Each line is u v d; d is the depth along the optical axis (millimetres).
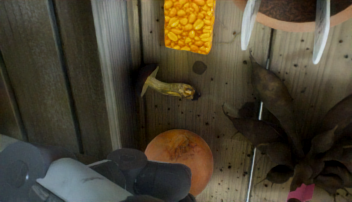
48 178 188
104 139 508
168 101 460
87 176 190
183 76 435
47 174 190
